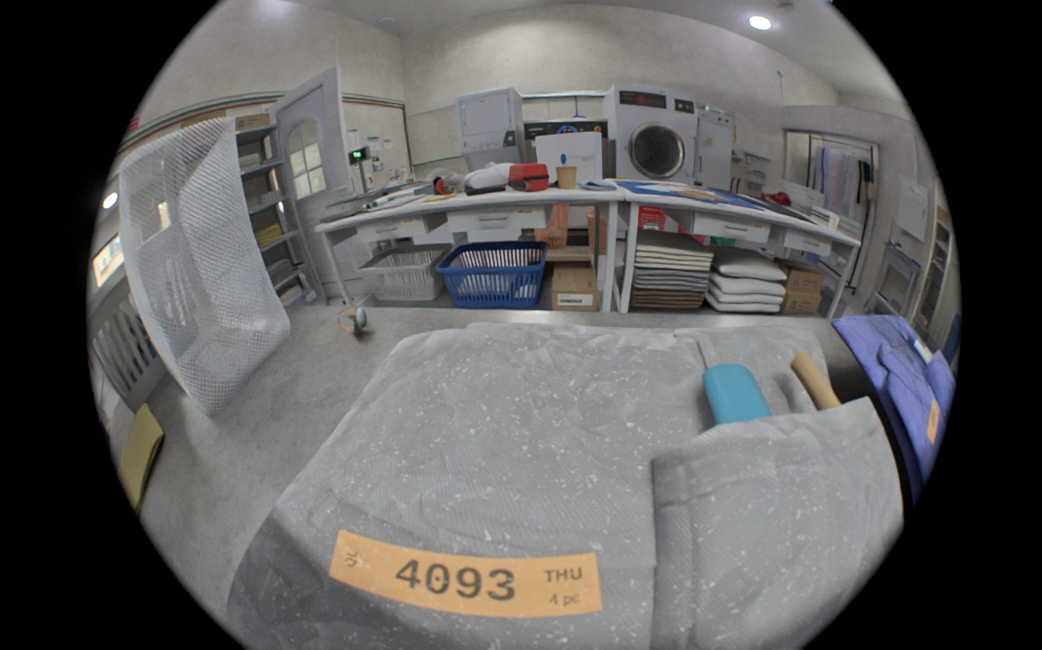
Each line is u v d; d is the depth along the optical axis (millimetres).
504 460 77
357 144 2659
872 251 1192
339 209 1246
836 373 104
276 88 1180
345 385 151
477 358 114
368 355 177
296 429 117
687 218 1069
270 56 859
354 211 1245
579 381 100
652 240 1308
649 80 2720
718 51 2022
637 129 2272
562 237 2861
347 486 69
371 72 2409
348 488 68
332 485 69
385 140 3193
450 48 2793
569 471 73
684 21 1868
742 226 952
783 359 92
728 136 2460
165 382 121
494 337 122
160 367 125
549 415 90
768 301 1166
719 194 1152
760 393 63
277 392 141
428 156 3939
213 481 64
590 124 2289
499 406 95
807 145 2307
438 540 50
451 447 82
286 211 1818
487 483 70
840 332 101
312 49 1306
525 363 109
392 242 2057
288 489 62
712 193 1141
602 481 68
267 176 1515
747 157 2903
